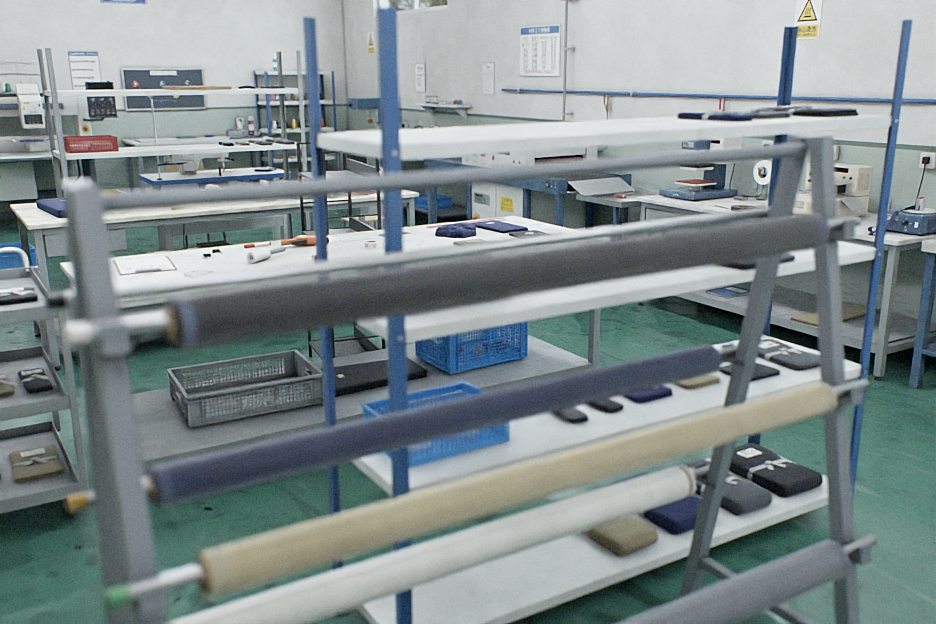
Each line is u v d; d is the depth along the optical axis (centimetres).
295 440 187.1
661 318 617.6
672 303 656.3
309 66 240.5
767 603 206.8
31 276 379.1
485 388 430.4
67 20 1011.6
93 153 680.7
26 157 921.2
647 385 234.2
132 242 898.5
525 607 265.8
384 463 248.6
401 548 236.5
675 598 294.1
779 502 328.1
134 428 140.2
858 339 500.2
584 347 555.2
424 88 1016.4
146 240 908.6
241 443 371.3
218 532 337.7
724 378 314.2
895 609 288.6
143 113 1073.9
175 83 1082.7
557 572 283.4
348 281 151.8
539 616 284.8
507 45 868.3
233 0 1097.8
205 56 1095.6
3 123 1002.3
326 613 206.2
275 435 378.5
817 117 297.9
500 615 261.6
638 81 721.2
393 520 157.8
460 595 271.5
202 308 138.7
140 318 136.7
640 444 186.8
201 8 1081.0
